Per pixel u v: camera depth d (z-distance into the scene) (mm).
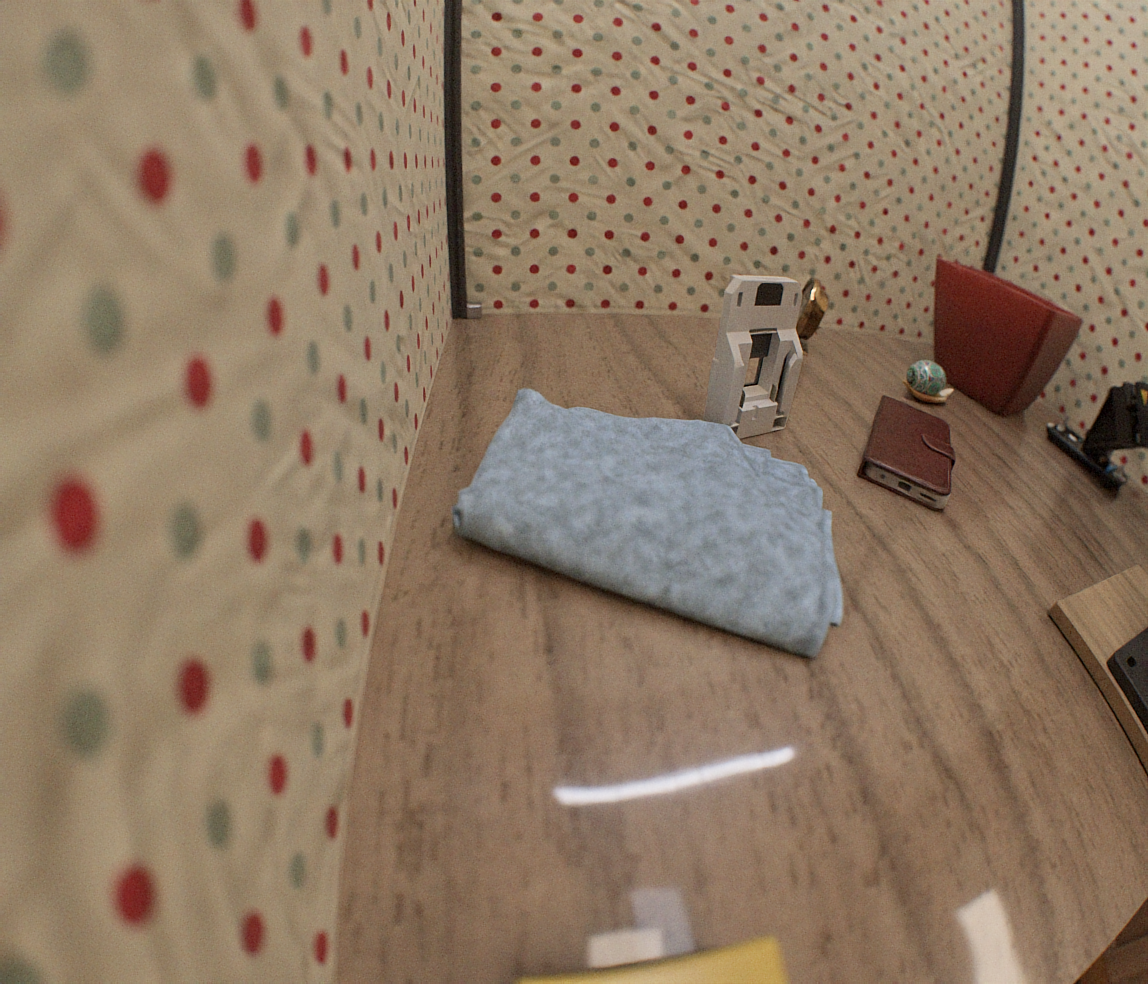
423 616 242
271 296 129
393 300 294
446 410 418
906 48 405
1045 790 133
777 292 338
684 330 613
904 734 178
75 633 52
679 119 503
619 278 632
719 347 352
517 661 223
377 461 260
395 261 294
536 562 263
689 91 479
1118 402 302
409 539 288
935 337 540
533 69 456
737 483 283
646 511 255
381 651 223
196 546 93
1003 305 412
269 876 92
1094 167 321
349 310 207
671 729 194
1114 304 368
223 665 98
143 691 67
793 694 204
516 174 538
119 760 56
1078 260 416
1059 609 212
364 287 229
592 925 128
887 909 115
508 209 564
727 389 356
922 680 201
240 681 105
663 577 240
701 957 84
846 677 209
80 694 51
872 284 646
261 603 123
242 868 82
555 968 114
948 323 507
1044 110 366
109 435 65
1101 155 298
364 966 108
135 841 52
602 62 454
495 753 185
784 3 391
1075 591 235
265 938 79
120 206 58
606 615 246
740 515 250
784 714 196
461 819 160
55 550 50
